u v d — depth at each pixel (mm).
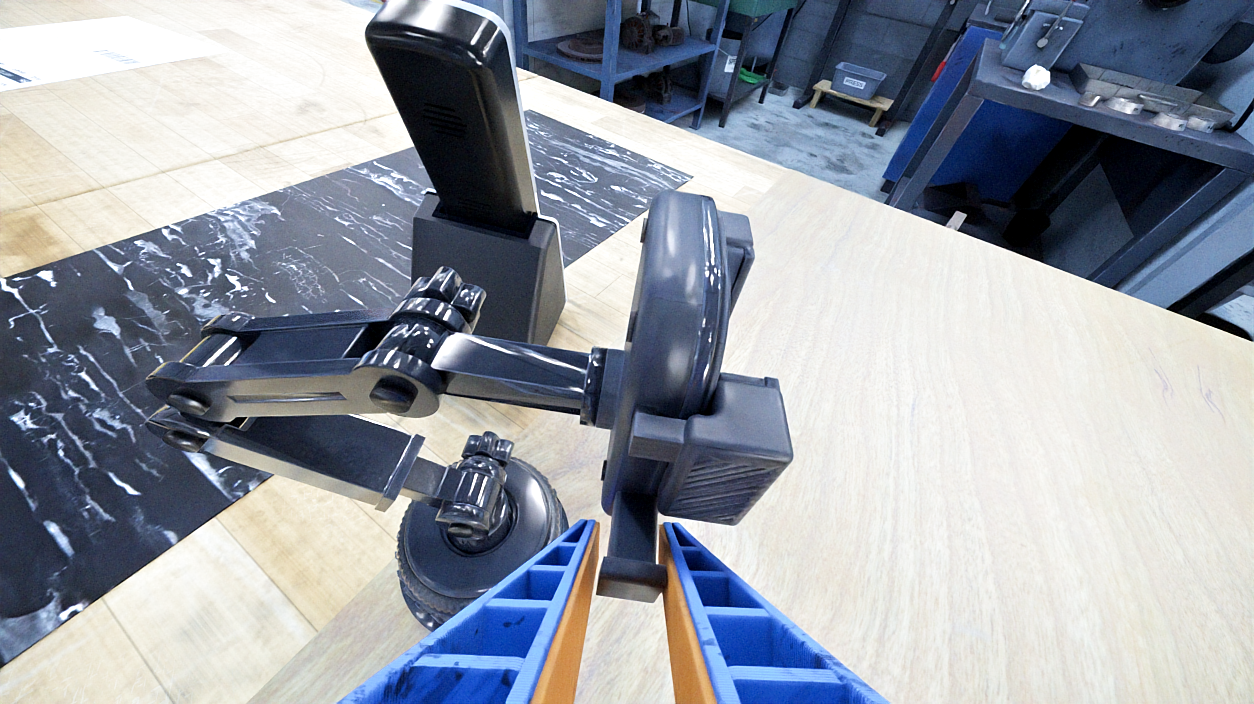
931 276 421
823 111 3425
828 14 3406
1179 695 198
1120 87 1201
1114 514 261
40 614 169
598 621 190
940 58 3195
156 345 259
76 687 157
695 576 68
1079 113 1144
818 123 3205
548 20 2108
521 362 101
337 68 603
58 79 475
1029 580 226
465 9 154
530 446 243
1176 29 1286
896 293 393
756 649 54
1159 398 339
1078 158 2104
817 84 3394
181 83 508
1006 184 2155
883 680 188
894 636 200
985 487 262
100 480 204
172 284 293
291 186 390
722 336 63
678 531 98
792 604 204
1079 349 370
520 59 1991
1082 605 221
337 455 139
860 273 408
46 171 362
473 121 172
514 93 178
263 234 340
